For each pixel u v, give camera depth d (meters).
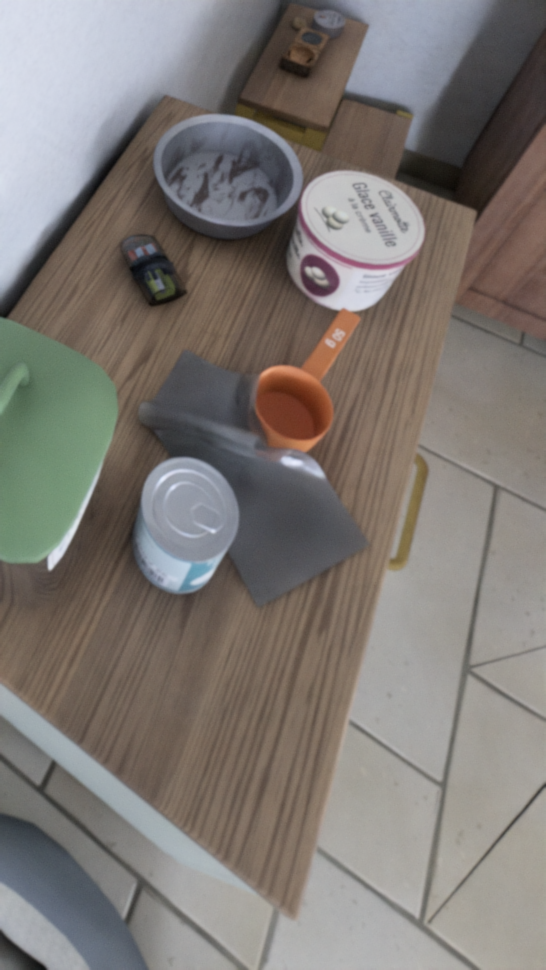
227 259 0.846
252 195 0.902
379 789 1.099
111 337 0.784
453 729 1.145
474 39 1.613
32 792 1.114
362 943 0.992
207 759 0.541
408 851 1.052
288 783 0.529
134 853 1.063
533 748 1.124
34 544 0.467
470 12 1.580
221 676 0.575
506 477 1.399
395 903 1.018
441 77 1.714
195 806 0.523
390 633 1.234
